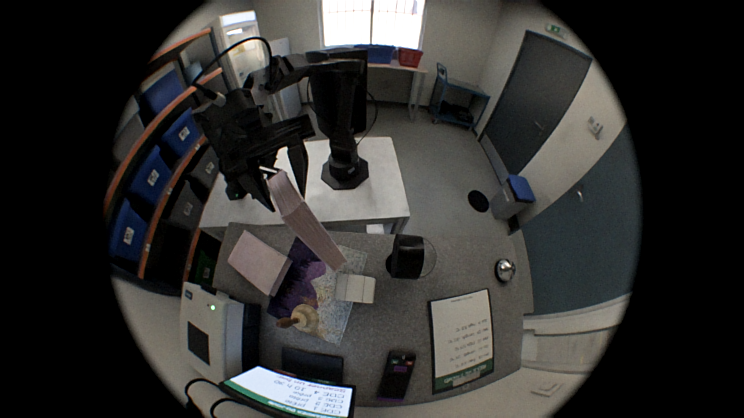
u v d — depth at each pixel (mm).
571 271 627
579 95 414
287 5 916
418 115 2603
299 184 220
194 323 192
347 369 326
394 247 426
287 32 1371
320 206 618
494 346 341
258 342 322
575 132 622
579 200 621
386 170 718
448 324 391
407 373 307
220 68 688
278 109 1849
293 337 359
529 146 1293
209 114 92
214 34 376
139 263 276
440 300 428
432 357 343
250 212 590
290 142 197
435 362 334
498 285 446
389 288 448
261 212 593
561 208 818
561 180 902
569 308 533
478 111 2231
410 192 1752
